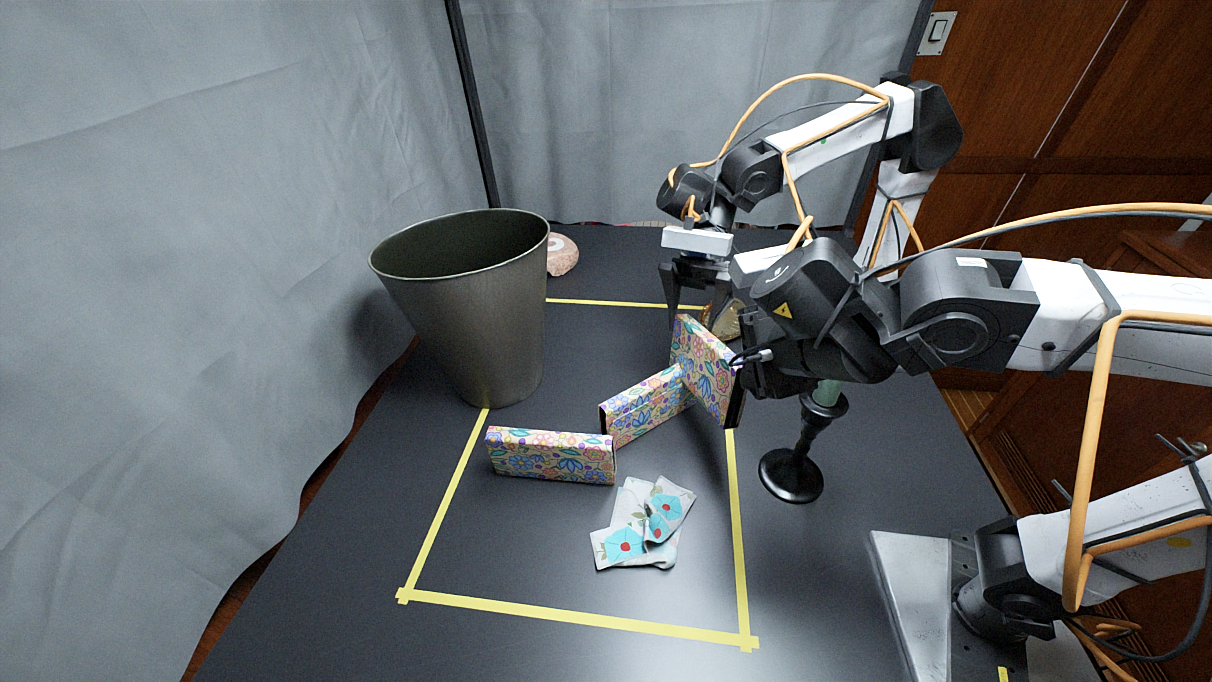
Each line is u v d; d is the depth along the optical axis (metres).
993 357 0.297
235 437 0.576
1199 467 0.329
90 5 0.415
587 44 1.045
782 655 0.511
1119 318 0.250
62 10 0.393
